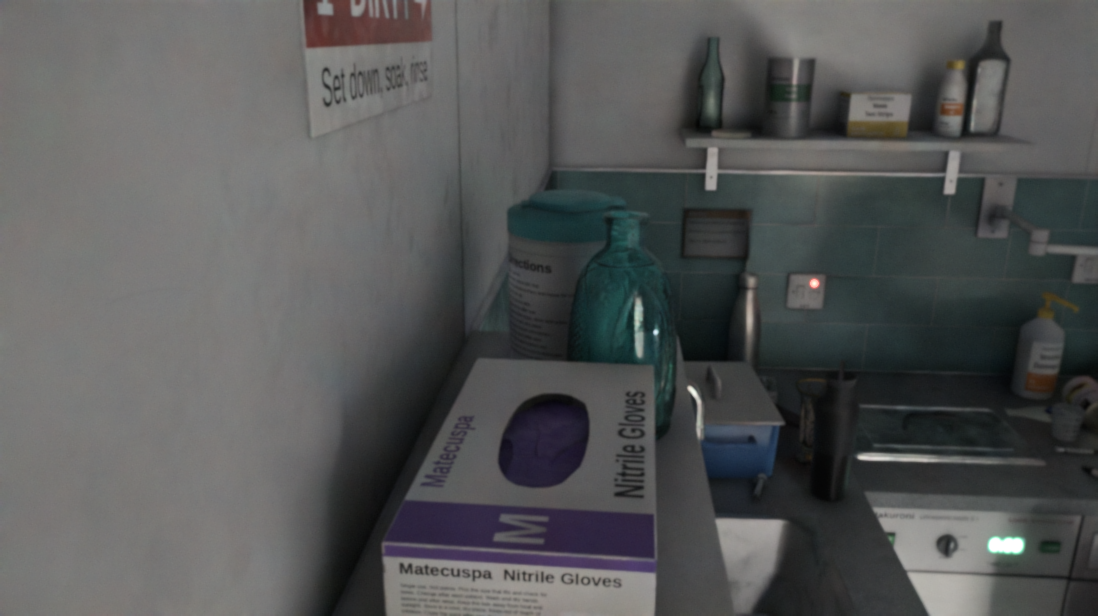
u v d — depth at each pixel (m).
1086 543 1.616
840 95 1.892
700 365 1.855
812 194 2.039
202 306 0.317
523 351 0.733
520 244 0.707
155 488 0.287
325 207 0.452
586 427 0.539
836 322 2.129
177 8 0.294
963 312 2.101
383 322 0.575
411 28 0.624
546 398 0.576
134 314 0.272
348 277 0.495
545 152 1.942
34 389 0.225
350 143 0.492
